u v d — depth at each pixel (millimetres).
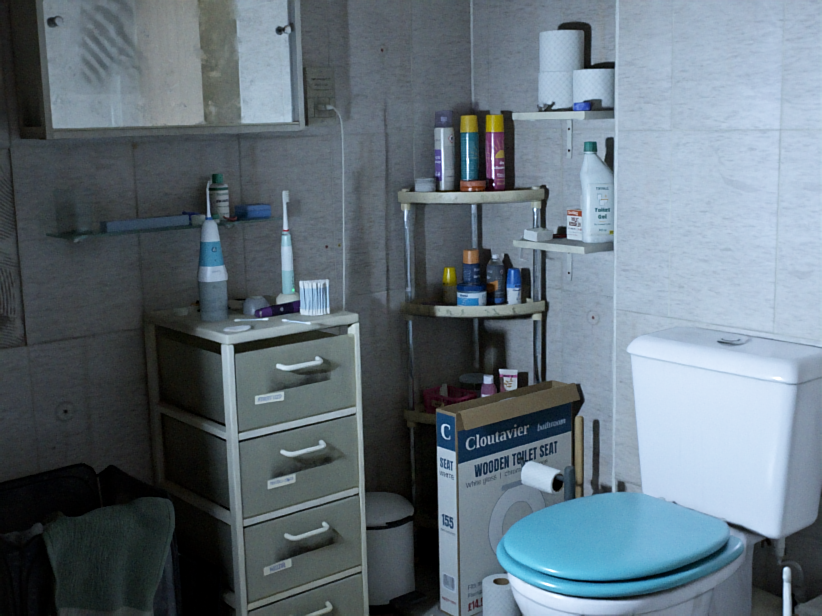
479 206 3126
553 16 2819
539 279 2927
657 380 2302
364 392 2965
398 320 3012
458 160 3083
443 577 2763
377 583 2767
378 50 2861
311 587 2430
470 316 2882
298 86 2546
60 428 2427
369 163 2886
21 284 2338
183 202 2555
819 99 2153
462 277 3145
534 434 2832
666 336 2329
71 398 2435
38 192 2335
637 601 1905
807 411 2104
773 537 2155
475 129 2965
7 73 2264
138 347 2525
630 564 1931
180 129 2368
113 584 2115
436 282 3084
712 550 2007
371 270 2932
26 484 2357
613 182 2662
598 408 2871
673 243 2470
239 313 2459
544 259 2954
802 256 2226
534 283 2928
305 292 2397
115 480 2434
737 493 2192
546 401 2811
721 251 2374
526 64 2914
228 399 2243
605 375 2838
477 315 2880
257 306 2439
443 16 2988
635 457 2637
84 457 2471
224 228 2632
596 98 2613
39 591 2044
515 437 2788
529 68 2907
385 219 2942
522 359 3069
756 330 2332
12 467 2368
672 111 2427
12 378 2345
